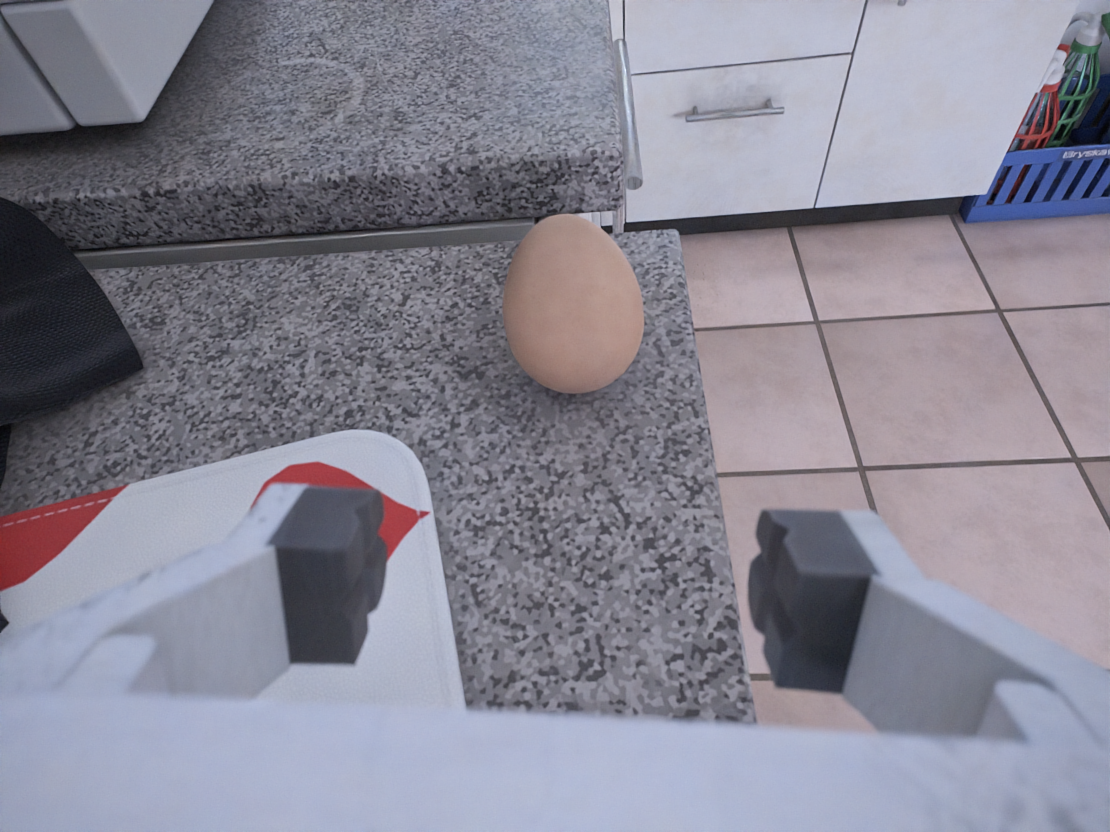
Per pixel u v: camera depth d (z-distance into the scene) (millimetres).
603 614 191
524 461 222
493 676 184
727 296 1481
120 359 255
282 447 229
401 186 292
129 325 277
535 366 213
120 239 316
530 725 51
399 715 51
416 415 237
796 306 1446
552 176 287
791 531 91
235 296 281
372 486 217
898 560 85
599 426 227
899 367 1332
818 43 1194
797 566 84
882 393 1302
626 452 220
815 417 1285
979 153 1358
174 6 324
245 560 81
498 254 280
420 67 332
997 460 1202
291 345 262
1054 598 1060
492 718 51
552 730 50
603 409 231
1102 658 1007
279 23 372
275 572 85
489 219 305
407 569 199
